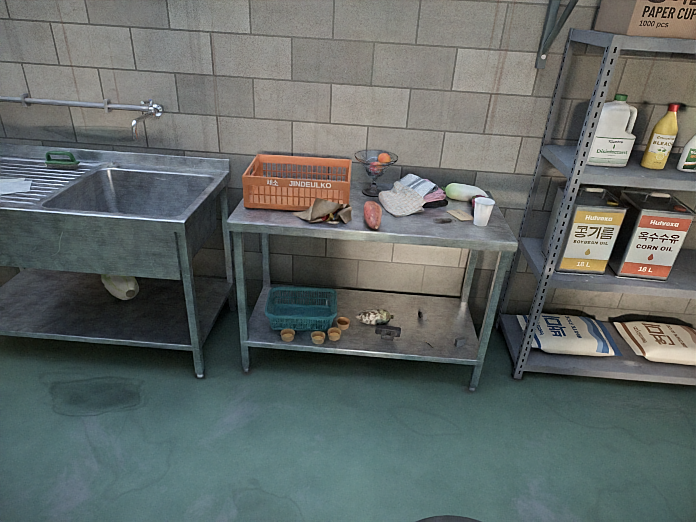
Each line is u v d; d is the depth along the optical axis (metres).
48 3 2.301
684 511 1.957
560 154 2.285
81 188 2.387
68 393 2.343
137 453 2.063
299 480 1.989
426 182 2.363
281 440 2.162
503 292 2.907
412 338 2.527
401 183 2.426
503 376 2.614
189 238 2.222
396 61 2.322
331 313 2.634
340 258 2.868
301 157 2.426
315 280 2.954
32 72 2.462
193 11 2.275
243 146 2.576
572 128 2.419
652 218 2.184
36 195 2.206
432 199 2.327
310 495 1.932
